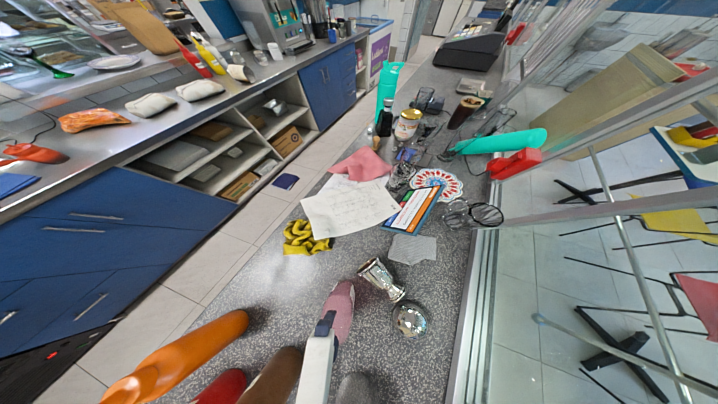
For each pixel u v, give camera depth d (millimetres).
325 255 406
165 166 906
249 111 1541
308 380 131
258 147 1424
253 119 1362
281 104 1448
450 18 4122
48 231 613
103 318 902
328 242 425
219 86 914
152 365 200
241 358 302
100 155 654
